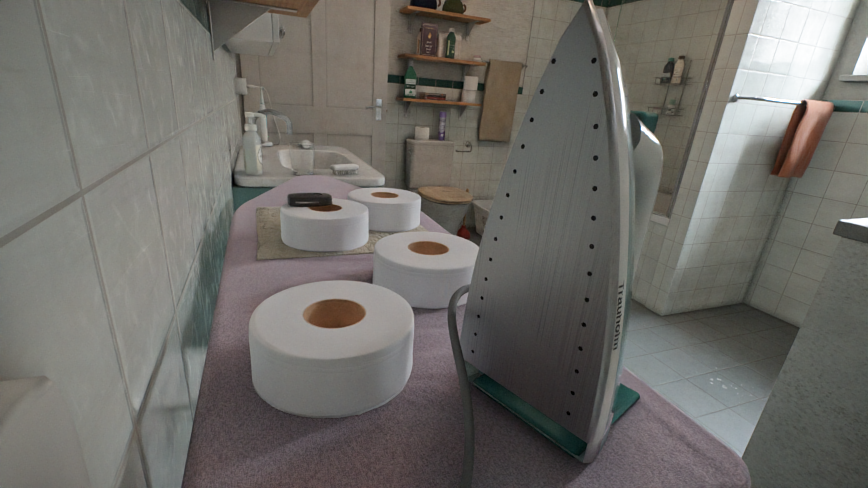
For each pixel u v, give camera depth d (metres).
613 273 0.228
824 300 1.059
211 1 0.860
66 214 0.189
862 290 0.990
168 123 0.414
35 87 0.170
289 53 2.689
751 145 2.202
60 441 0.082
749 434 1.572
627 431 0.316
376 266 0.500
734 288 2.626
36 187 0.166
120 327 0.246
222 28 0.883
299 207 0.648
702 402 1.730
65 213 0.188
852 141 2.166
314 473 0.262
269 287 0.500
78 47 0.215
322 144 2.961
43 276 0.166
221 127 0.983
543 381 0.277
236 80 1.692
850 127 2.169
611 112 0.215
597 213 0.227
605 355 0.241
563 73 0.227
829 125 2.249
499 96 3.433
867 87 2.105
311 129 2.895
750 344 2.214
